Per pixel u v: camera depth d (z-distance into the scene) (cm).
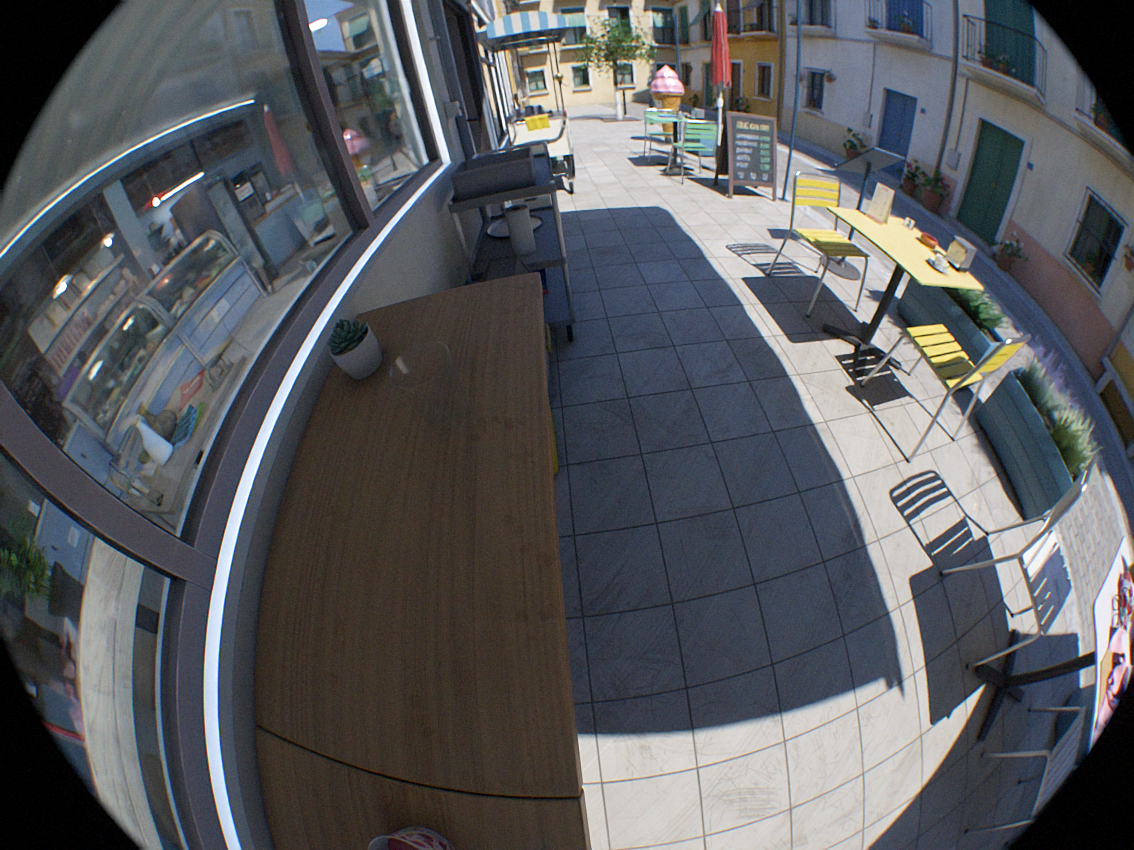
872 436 132.8
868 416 139.7
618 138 572.6
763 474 131.5
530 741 22.8
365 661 27.6
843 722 66.6
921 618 79.4
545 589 32.0
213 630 25.0
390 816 16.1
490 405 47.1
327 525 38.0
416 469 42.1
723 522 122.4
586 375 174.6
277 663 26.2
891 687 67.9
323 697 24.4
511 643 28.9
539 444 42.5
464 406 47.5
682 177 343.2
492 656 28.2
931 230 296.6
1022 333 160.8
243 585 29.8
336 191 71.9
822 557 106.8
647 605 108.2
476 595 32.1
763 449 138.3
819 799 49.1
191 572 25.8
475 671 27.3
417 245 105.2
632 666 95.9
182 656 18.5
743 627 97.9
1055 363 130.2
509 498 38.5
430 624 30.3
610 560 119.7
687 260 234.3
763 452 137.5
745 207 298.7
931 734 46.3
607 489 136.9
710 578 110.6
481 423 45.4
